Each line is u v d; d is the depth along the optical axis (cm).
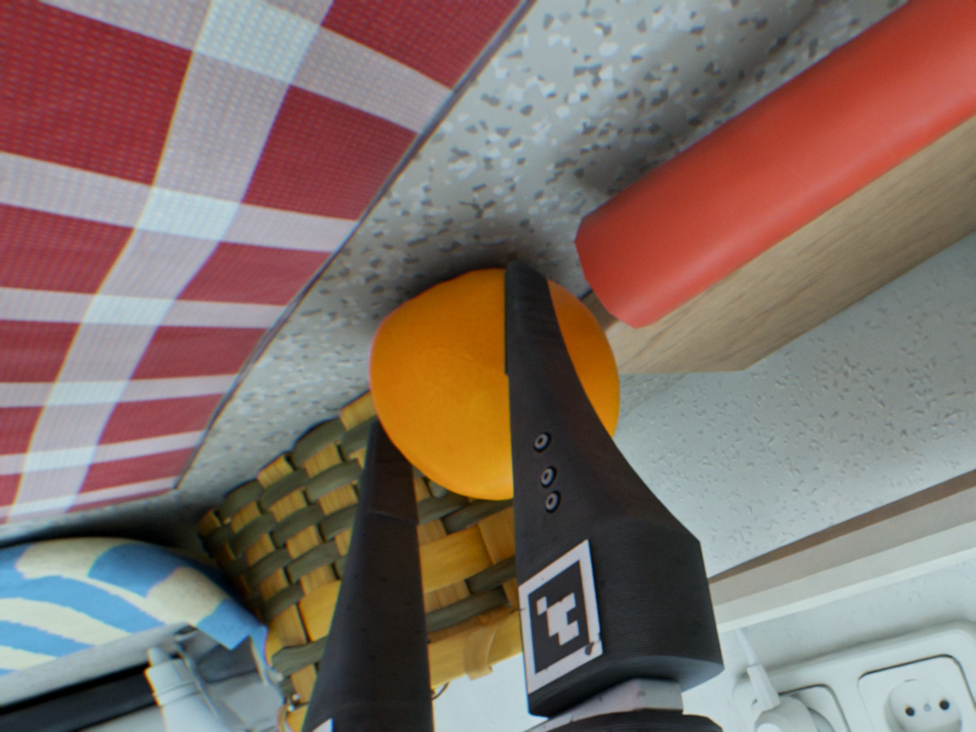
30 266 10.0
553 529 10.5
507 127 12.2
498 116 11.8
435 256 15.1
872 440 30.8
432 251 14.9
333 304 15.3
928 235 23.2
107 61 7.7
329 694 14.9
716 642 10.4
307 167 10.3
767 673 37.3
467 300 14.6
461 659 20.9
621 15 10.8
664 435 36.2
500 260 16.3
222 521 24.6
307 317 15.4
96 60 7.6
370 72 9.4
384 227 13.4
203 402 16.1
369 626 15.4
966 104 11.3
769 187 12.5
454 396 14.5
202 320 13.1
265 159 9.8
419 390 14.6
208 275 11.7
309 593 22.7
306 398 19.2
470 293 14.7
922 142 11.9
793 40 13.0
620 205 13.9
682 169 13.0
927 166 17.7
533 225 15.5
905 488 30.8
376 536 16.3
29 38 7.2
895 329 28.8
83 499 18.0
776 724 34.1
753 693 37.8
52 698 48.1
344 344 17.2
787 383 31.9
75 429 14.6
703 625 10.2
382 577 16.0
